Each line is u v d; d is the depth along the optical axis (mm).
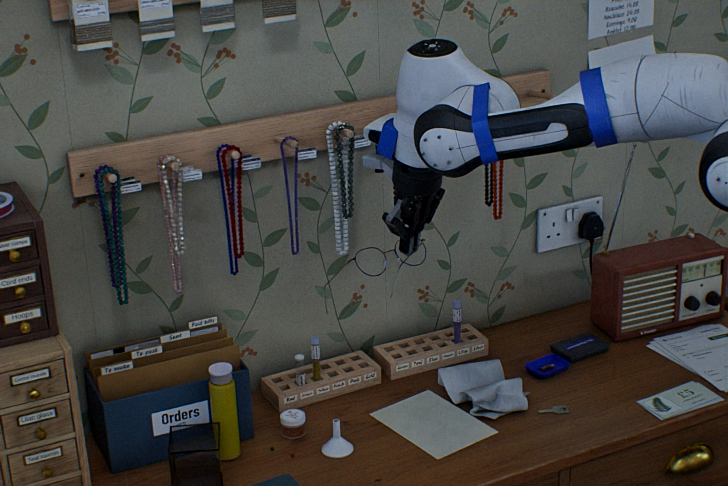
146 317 2003
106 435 1879
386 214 1844
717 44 2369
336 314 2169
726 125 1502
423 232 2197
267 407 2079
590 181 2334
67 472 1771
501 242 2284
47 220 1873
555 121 1566
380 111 2056
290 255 2088
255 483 1829
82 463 1776
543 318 2355
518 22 2144
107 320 1973
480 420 2019
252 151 1973
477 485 1848
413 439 1972
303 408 2073
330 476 1882
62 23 1785
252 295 2080
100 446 1956
